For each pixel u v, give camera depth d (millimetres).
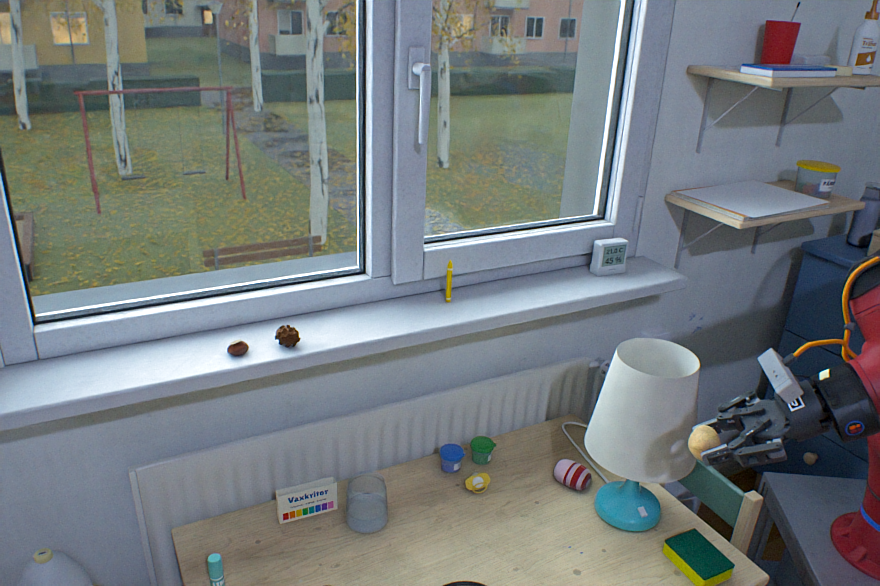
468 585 1133
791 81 1336
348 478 1402
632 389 1143
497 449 1475
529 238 1437
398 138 1211
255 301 1224
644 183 1563
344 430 1350
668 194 1600
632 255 1634
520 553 1203
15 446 1118
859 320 921
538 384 1560
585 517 1293
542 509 1309
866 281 900
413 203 1275
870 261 906
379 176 1245
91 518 1233
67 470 1177
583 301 1407
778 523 1514
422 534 1235
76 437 1162
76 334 1097
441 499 1323
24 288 1053
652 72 1422
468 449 1471
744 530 1370
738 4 1492
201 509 1264
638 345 1250
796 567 1551
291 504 1236
